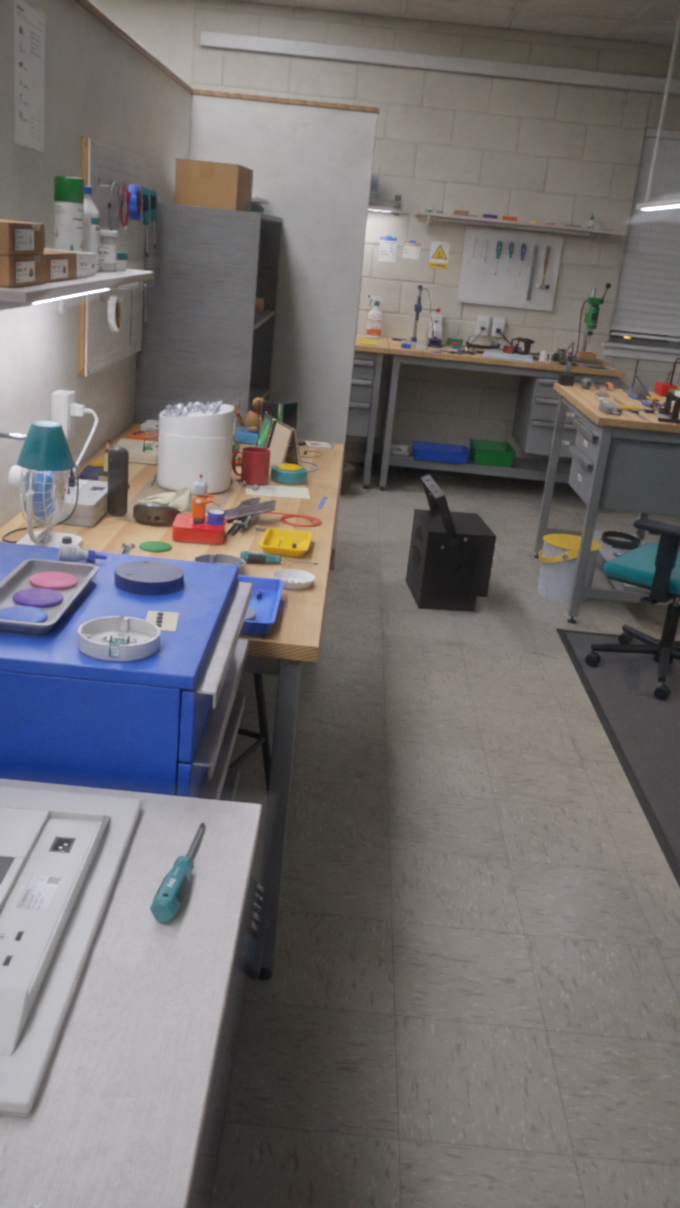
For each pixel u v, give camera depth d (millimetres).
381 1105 1872
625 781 3136
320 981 2167
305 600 2101
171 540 2403
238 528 2519
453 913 2433
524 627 4344
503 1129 1848
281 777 1995
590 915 2477
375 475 6859
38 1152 840
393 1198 1693
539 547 5333
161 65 3550
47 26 2348
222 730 1516
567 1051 2045
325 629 4099
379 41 6230
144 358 3644
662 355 6772
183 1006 1012
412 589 4606
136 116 3288
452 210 6530
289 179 4287
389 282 6683
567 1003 2177
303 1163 1740
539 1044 2056
